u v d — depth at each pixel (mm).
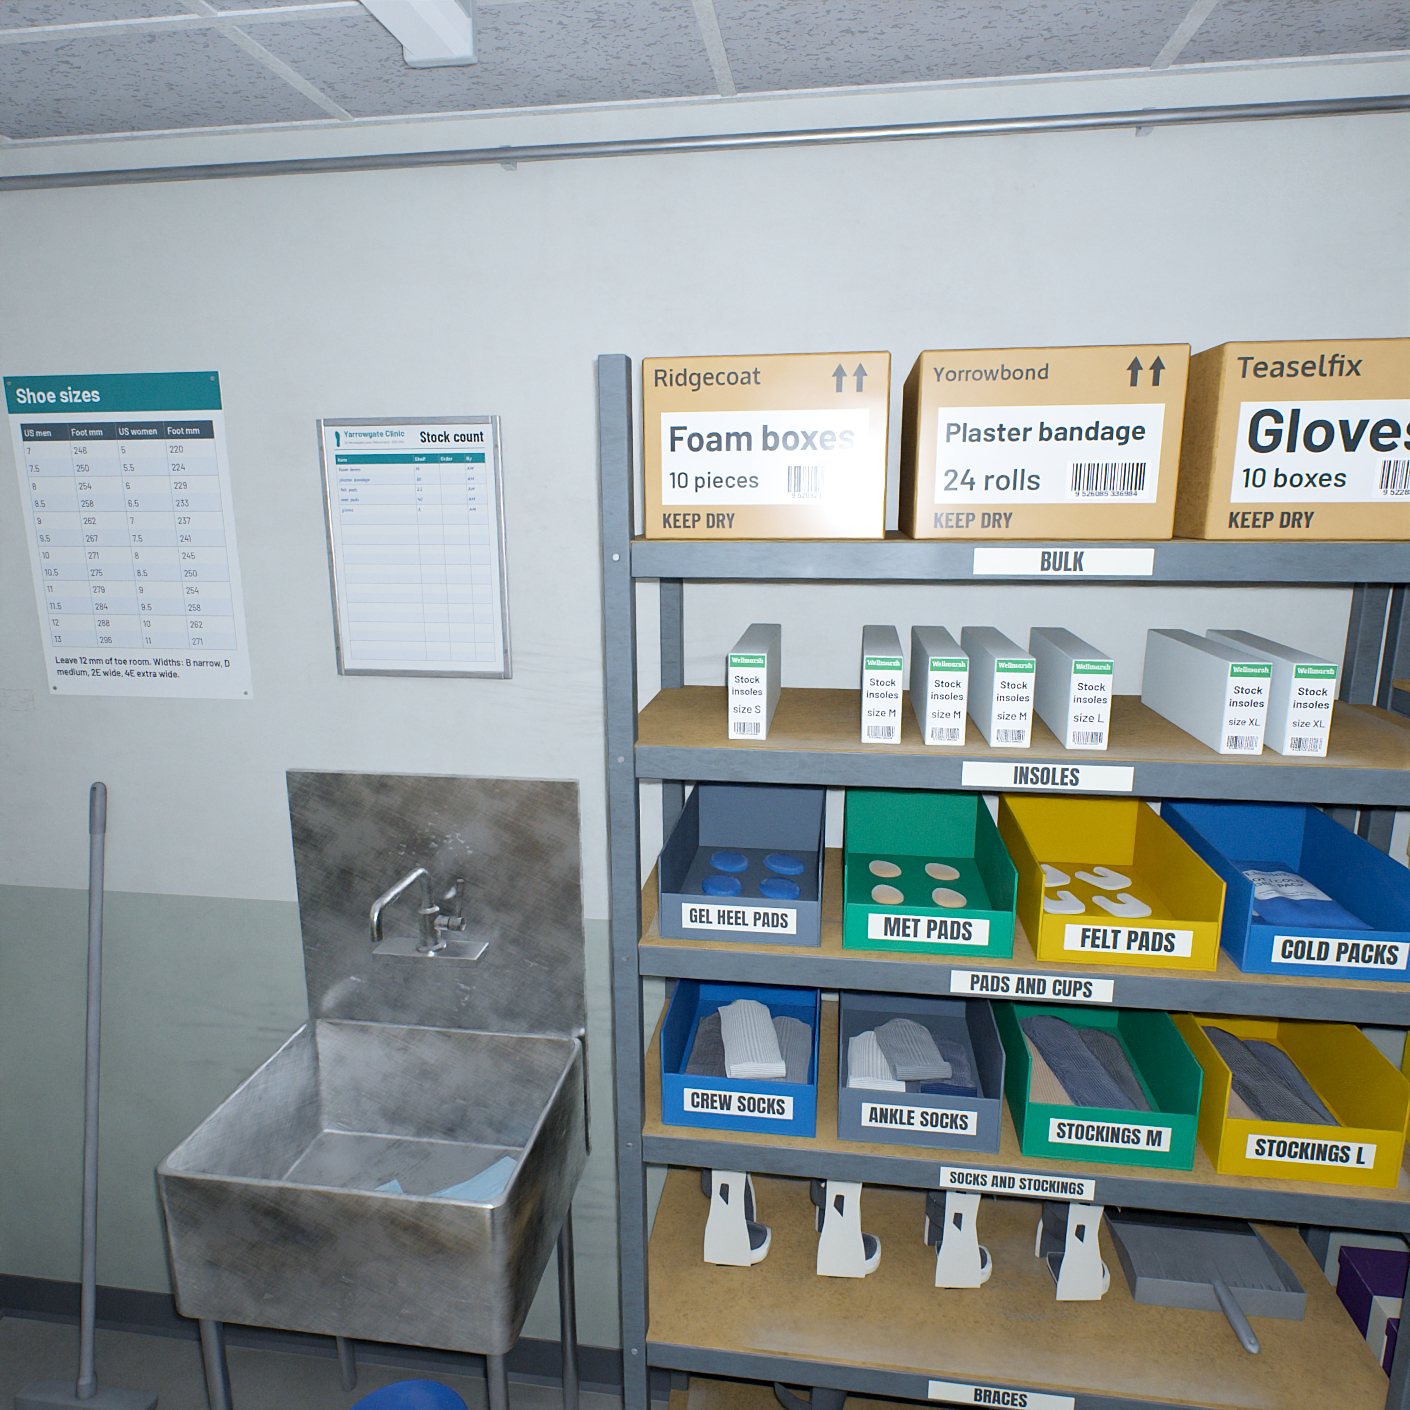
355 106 1499
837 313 1524
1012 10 1213
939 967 1264
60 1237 2160
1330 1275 1745
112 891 1947
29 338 1725
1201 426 1151
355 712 1787
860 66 1369
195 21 1222
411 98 1470
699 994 1739
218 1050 1991
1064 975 1242
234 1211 1465
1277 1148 1275
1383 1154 1257
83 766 1895
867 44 1302
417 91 1445
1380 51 1332
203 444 1717
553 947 1809
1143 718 1394
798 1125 1370
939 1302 1523
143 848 1915
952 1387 1395
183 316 1676
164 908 1938
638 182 1526
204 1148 1585
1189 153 1410
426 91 1445
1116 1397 1363
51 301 1705
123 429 1732
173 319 1680
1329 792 1148
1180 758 1180
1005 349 1126
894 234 1489
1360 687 1476
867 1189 1773
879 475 1172
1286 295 1430
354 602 1734
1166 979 1224
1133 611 1554
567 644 1702
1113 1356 1426
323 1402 2000
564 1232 1862
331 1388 2032
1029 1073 1304
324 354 1655
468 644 1719
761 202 1506
